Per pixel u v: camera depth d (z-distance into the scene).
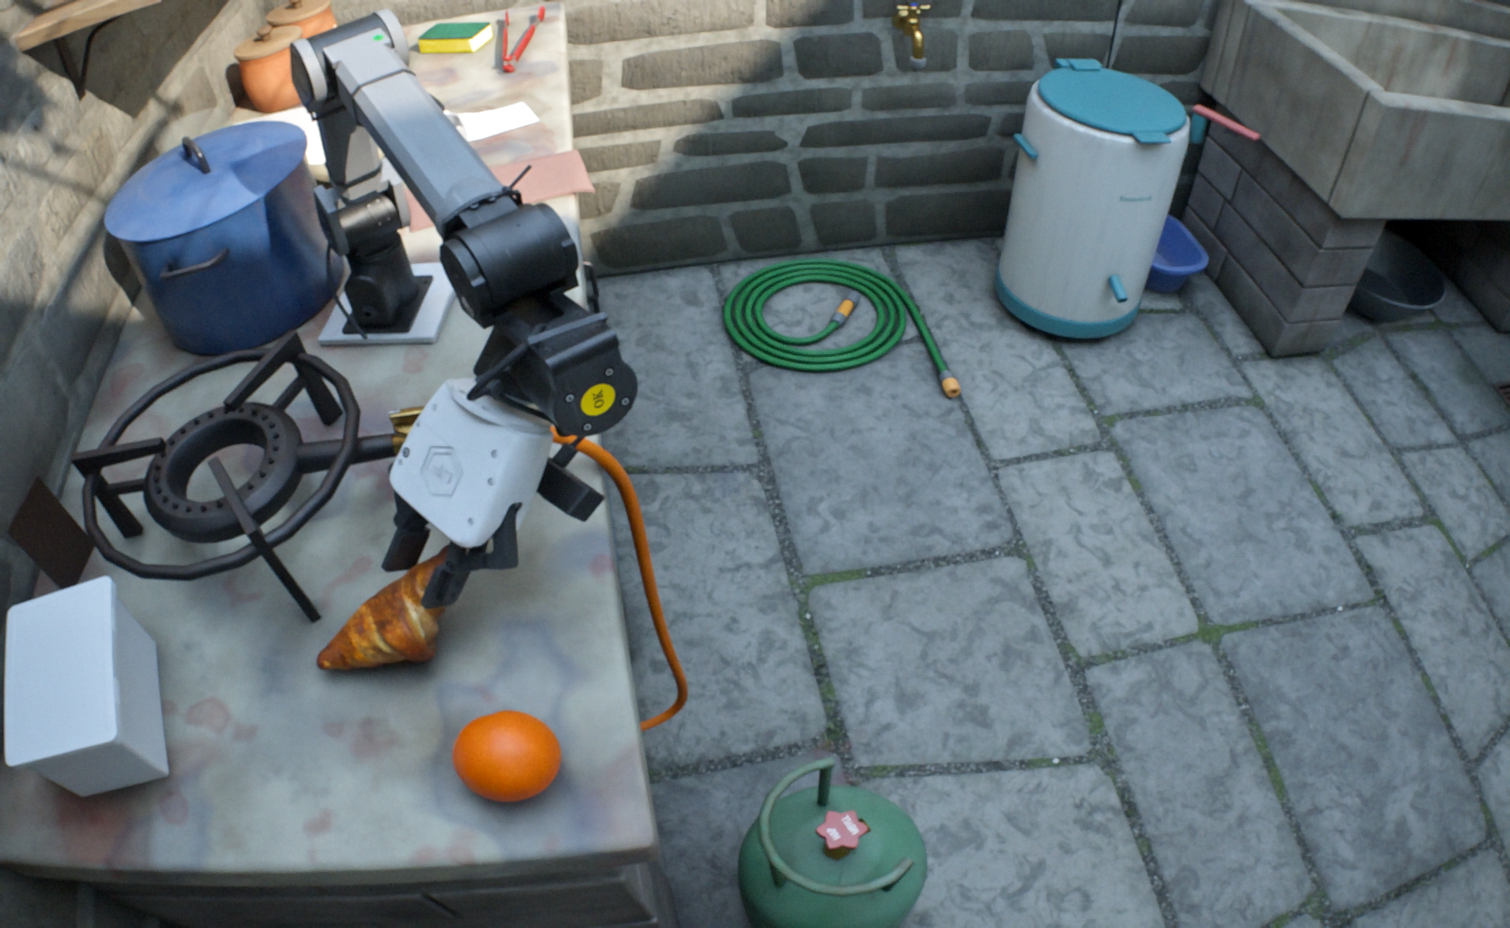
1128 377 2.062
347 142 0.793
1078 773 1.457
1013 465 1.902
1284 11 1.797
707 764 1.495
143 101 1.096
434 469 0.663
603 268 2.301
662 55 1.861
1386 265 2.327
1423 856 1.276
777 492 1.868
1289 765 1.431
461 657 0.741
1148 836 1.374
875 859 1.060
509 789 0.615
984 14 1.881
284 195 0.914
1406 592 1.651
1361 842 1.313
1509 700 1.459
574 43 1.801
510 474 0.643
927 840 1.392
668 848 1.393
